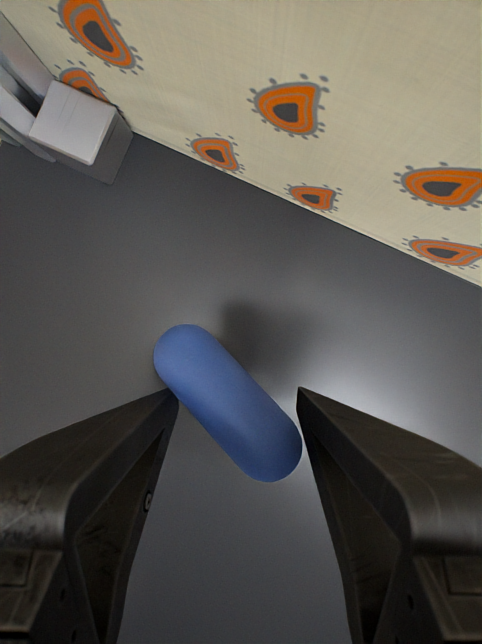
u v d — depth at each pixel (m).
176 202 0.261
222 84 0.158
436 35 0.095
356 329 0.258
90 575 0.094
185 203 0.261
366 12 0.097
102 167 0.240
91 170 0.240
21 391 0.269
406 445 0.088
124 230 0.263
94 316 0.265
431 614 0.060
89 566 0.095
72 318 0.266
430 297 0.256
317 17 0.105
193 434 0.265
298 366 0.260
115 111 0.227
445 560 0.066
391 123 0.135
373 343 0.258
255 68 0.138
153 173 0.261
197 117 0.197
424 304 0.256
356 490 0.111
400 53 0.105
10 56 0.194
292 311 0.260
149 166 0.261
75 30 0.168
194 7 0.122
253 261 0.260
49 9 0.161
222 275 0.261
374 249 0.256
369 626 0.090
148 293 0.263
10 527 0.067
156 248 0.262
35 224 0.265
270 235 0.259
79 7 0.150
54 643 0.065
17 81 0.216
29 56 0.205
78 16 0.156
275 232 0.259
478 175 0.141
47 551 0.067
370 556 0.097
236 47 0.132
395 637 0.073
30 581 0.063
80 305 0.266
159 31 0.142
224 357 0.125
